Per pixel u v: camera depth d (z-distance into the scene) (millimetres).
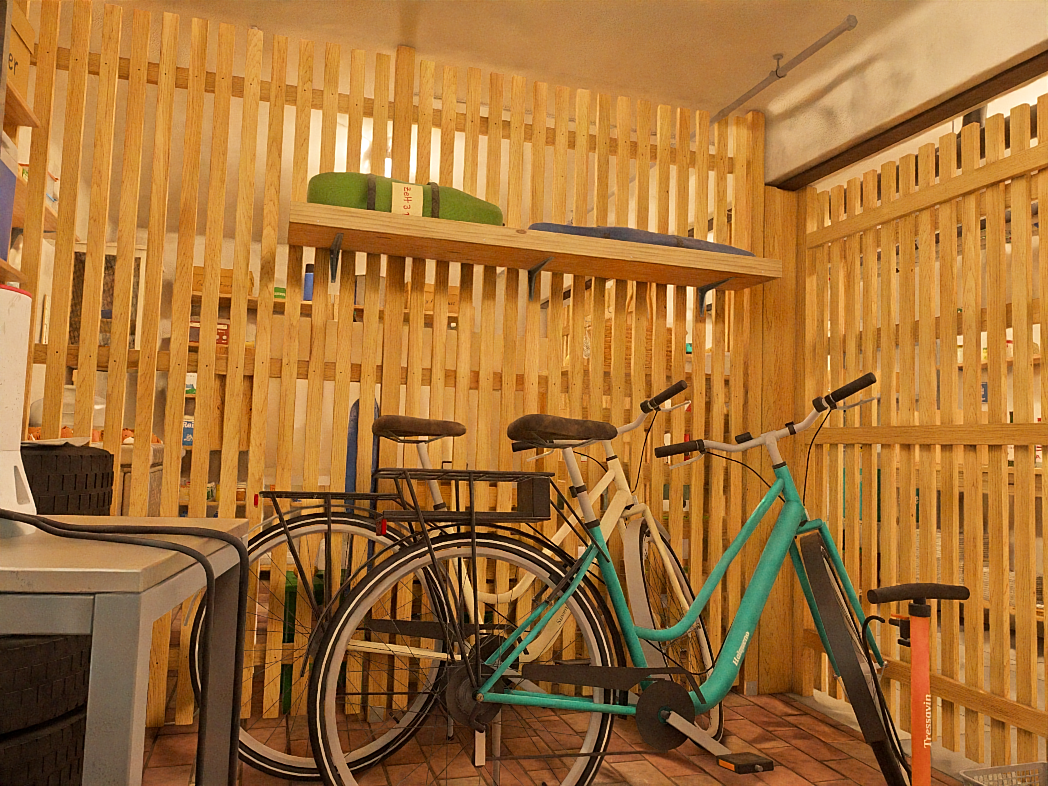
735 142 3089
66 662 1868
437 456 2656
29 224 2327
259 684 2898
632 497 2555
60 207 2354
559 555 1887
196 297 5032
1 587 513
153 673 2358
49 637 1841
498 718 1871
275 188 2546
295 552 2121
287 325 2533
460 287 2715
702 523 2946
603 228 2636
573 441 2628
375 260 2631
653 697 1843
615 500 2489
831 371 2949
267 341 2512
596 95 3041
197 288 4983
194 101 2486
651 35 2589
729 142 3387
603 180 2903
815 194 3114
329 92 2617
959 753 2443
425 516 1753
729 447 2241
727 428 3095
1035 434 2121
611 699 1838
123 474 2477
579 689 2967
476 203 2553
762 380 3062
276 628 2470
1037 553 4193
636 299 2916
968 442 2322
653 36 2595
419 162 2696
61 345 2334
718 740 2397
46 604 517
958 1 2257
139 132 2432
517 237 2485
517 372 3372
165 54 2468
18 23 2145
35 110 2349
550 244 2518
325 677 1660
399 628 2172
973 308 2363
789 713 2770
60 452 1864
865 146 2684
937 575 4346
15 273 2177
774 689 2998
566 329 5583
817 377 3023
